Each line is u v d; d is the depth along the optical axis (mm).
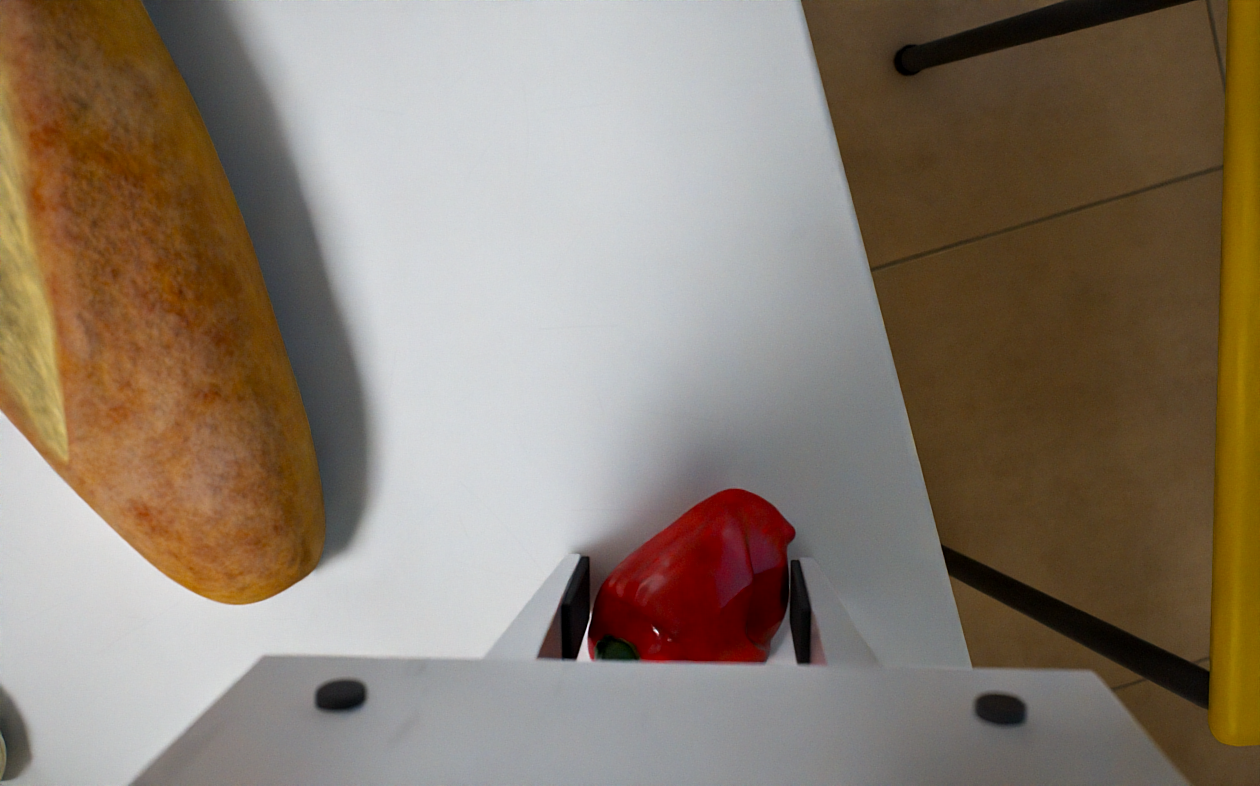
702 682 142
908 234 996
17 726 245
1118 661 706
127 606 245
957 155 992
